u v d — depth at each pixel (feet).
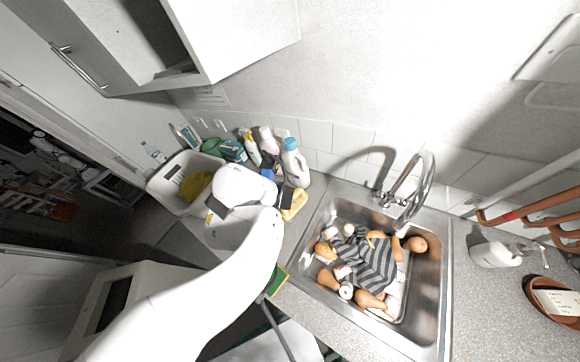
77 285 3.496
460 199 1.462
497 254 1.127
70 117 2.148
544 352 0.891
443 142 1.184
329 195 2.202
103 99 2.362
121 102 2.581
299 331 1.512
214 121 2.964
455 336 1.064
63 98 1.985
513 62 0.674
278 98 1.792
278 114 2.013
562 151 0.796
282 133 2.205
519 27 0.589
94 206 8.235
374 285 1.747
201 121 3.279
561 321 0.944
